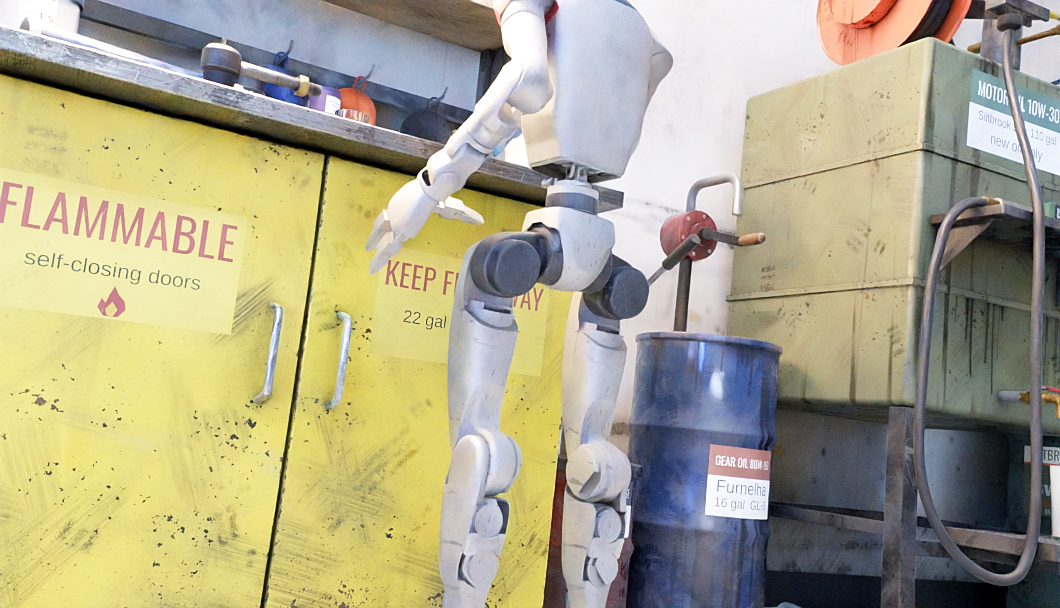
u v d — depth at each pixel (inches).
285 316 72.61
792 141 114.54
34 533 64.25
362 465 74.86
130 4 90.68
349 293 75.10
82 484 65.65
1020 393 101.39
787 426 127.18
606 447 69.21
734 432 99.18
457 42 103.82
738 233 119.49
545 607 89.97
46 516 64.61
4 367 63.92
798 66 131.72
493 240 65.49
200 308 69.72
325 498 73.34
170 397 68.47
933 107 100.96
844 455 131.83
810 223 110.26
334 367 74.20
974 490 143.93
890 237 101.17
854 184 106.06
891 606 94.89
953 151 102.11
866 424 134.21
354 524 74.32
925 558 138.07
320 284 74.03
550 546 90.38
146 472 67.51
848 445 132.31
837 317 105.08
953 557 89.54
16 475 63.93
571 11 67.27
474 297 66.79
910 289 98.39
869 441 134.28
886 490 97.05
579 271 67.22
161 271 68.63
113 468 66.56
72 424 65.54
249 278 71.50
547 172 71.27
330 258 74.53
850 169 106.84
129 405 67.22
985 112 104.82
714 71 124.48
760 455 100.92
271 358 70.03
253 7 96.02
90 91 67.38
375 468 75.36
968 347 101.54
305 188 73.91
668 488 99.24
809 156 112.00
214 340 70.08
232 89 67.64
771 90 119.04
